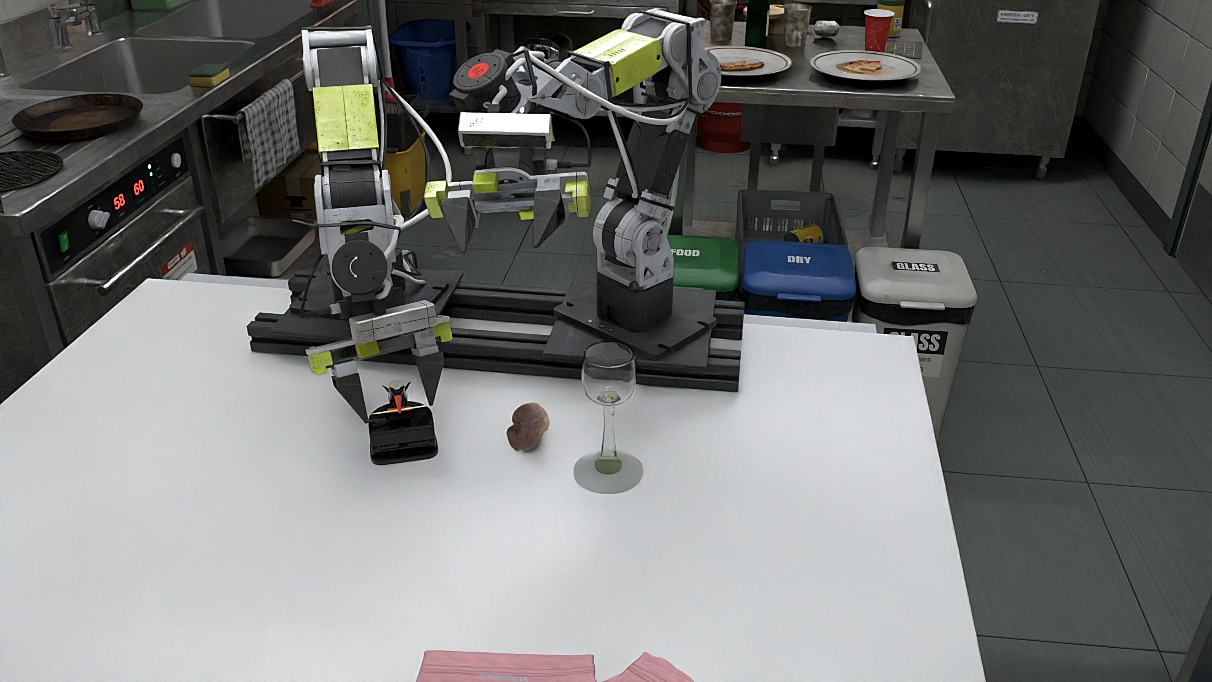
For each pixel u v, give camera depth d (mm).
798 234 3126
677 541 1061
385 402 1280
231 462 1172
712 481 1148
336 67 1162
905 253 2564
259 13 3382
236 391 1299
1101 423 2801
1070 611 2189
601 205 4094
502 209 1058
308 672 908
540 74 1080
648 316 1323
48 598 982
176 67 2936
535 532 1072
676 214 2715
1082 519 2451
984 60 4067
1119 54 4381
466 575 1016
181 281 1562
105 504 1105
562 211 1032
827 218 3213
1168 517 2458
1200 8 3614
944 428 2777
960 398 2905
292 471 1158
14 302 1984
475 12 4283
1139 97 4131
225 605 977
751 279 2453
